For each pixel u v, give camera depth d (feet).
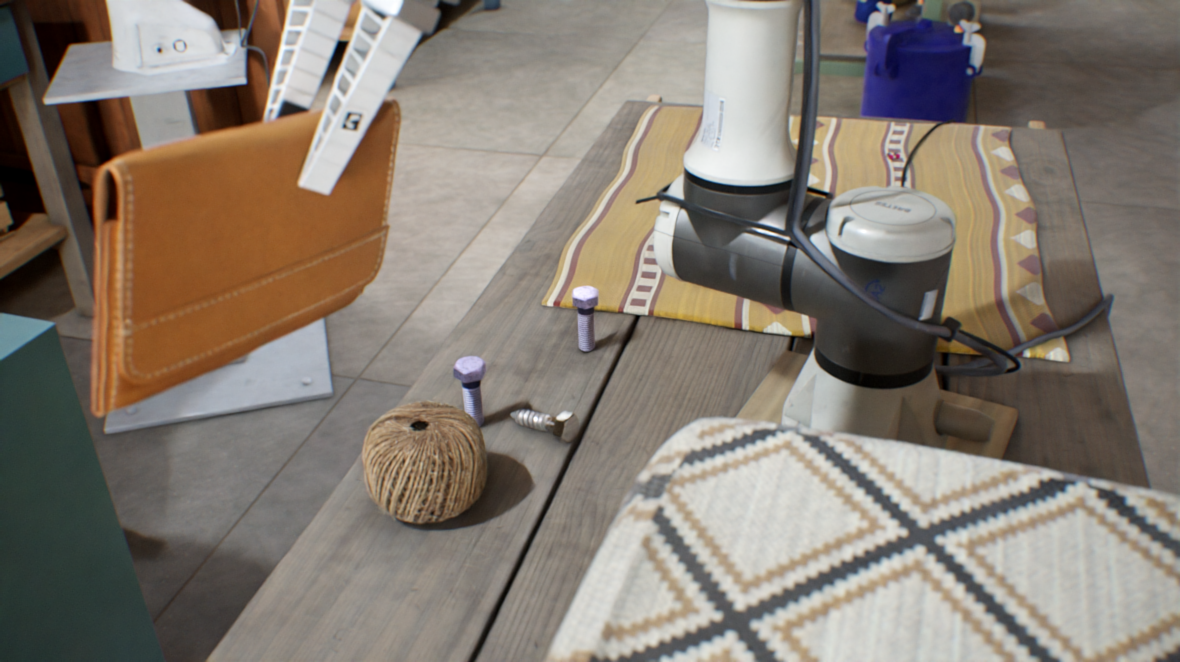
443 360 3.323
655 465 1.632
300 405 7.296
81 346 8.030
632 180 4.441
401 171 10.771
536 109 12.225
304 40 1.697
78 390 7.522
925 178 4.400
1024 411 3.019
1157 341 7.711
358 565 2.557
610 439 2.956
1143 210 9.567
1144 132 11.162
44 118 7.582
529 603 2.437
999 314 3.452
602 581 1.415
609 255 3.874
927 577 1.406
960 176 4.408
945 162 4.537
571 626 1.362
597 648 1.309
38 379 3.737
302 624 2.400
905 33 9.720
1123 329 7.862
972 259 3.784
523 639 2.346
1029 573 1.420
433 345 7.916
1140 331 7.833
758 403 3.017
